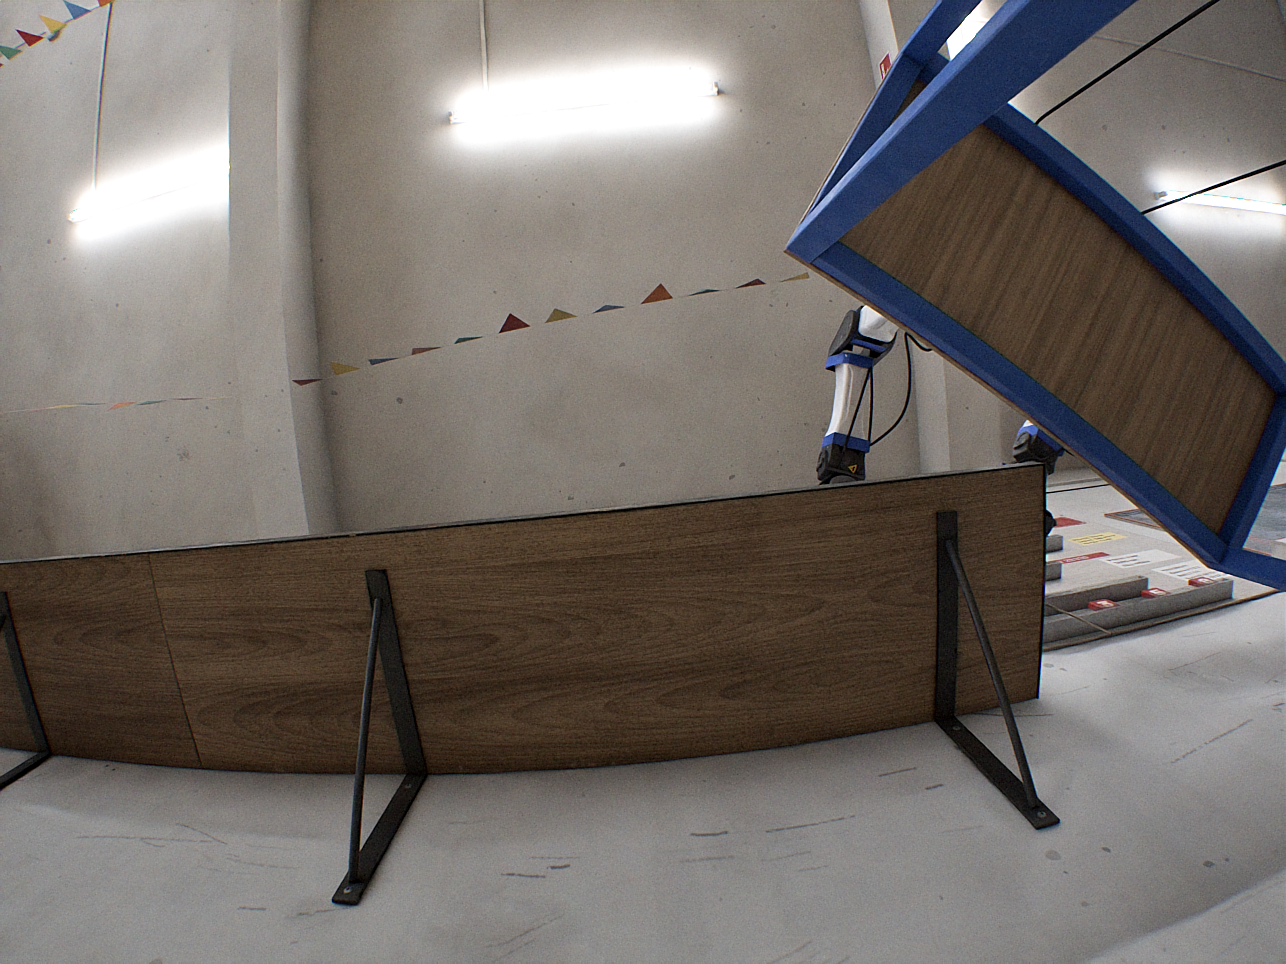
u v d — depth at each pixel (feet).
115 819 2.198
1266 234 8.957
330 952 1.595
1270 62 8.537
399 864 2.060
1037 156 2.316
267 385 8.144
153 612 2.617
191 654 2.640
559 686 2.665
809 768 2.510
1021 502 2.605
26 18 8.165
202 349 9.028
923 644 2.667
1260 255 9.003
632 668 2.659
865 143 2.265
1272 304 9.107
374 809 2.427
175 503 9.288
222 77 8.526
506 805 2.448
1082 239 2.414
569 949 1.636
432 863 2.070
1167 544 4.600
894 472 9.365
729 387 9.206
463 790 2.575
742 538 2.605
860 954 1.484
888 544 2.616
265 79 7.651
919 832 1.971
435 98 8.674
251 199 7.852
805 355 9.167
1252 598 3.195
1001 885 1.623
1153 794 1.822
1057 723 2.465
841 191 1.713
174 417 9.137
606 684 2.666
